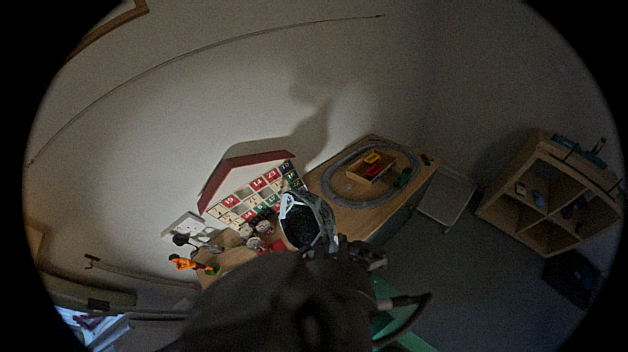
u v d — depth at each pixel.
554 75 0.329
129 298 0.372
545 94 0.448
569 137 0.455
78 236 0.228
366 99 0.704
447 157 1.373
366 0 0.344
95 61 0.108
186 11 0.160
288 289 0.050
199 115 0.353
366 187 0.636
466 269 0.918
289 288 0.051
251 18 0.254
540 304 0.534
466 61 0.680
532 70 0.418
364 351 0.061
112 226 0.311
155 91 0.247
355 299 0.104
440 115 1.135
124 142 0.258
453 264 0.969
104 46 0.101
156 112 0.277
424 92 1.005
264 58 0.355
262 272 0.065
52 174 0.136
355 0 0.331
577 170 0.357
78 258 0.233
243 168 0.435
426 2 0.448
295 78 0.451
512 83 0.569
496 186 0.920
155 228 0.424
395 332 0.084
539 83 0.436
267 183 0.524
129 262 0.390
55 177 0.145
